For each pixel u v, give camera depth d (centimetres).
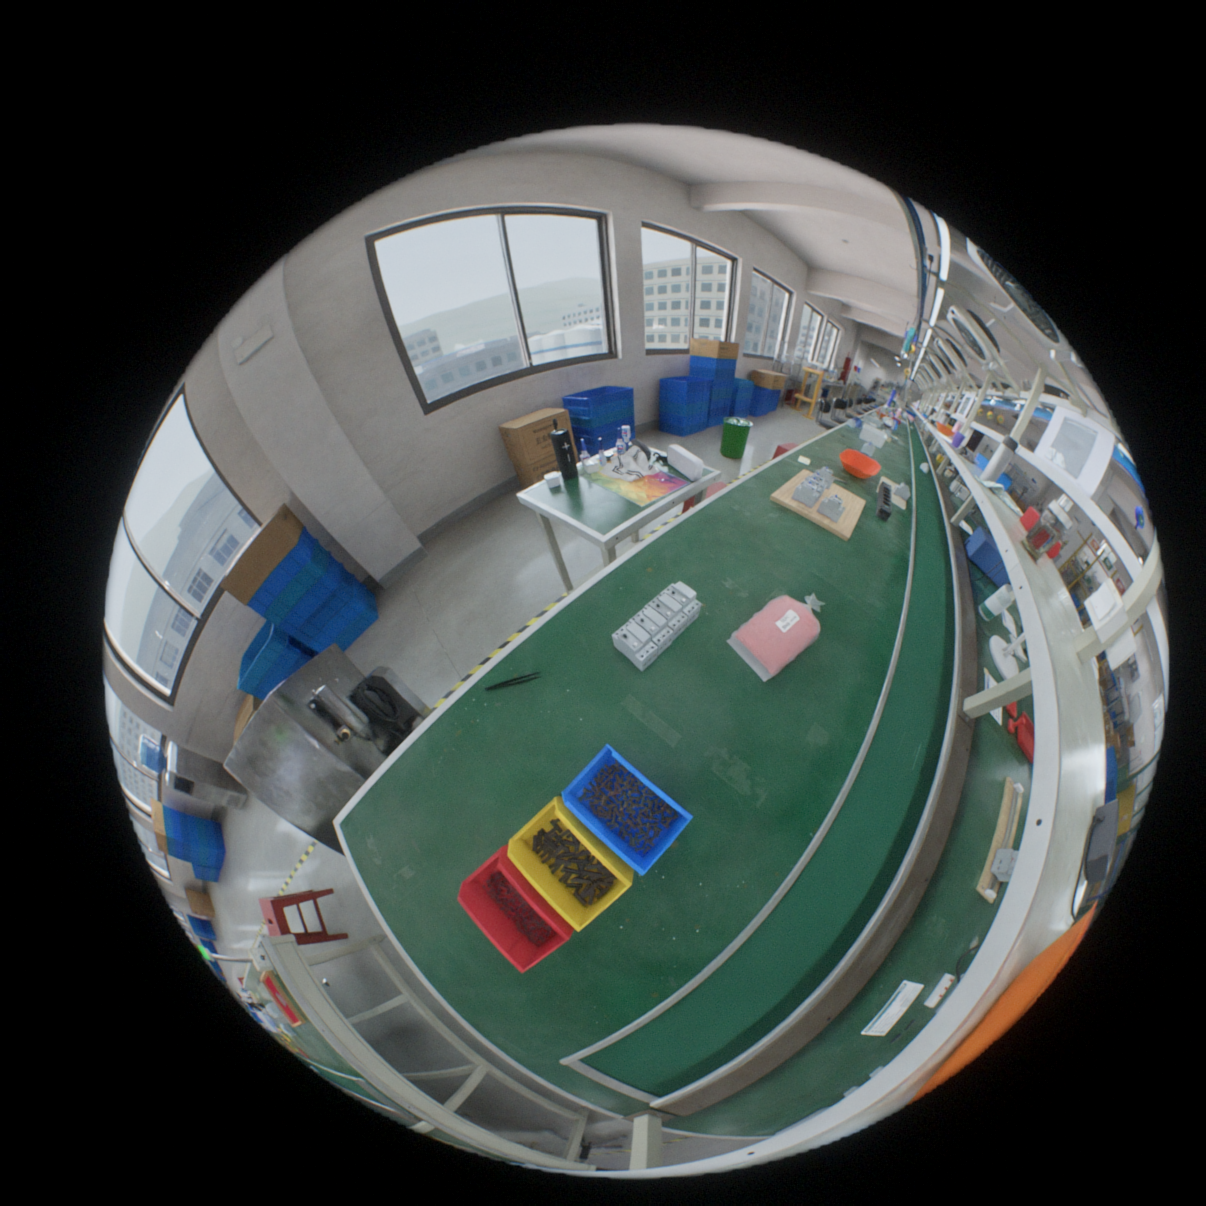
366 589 156.9
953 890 21.0
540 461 190.2
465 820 36.7
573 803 34.7
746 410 327.4
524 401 174.4
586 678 49.0
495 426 174.4
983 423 408.3
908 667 46.5
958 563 64.0
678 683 47.9
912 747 38.1
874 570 61.4
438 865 32.3
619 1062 13.6
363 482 112.8
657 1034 17.6
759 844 34.1
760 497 77.8
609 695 47.3
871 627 52.1
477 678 49.6
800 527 69.9
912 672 45.8
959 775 32.1
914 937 18.8
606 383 210.8
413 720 90.8
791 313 251.4
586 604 57.4
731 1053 13.4
